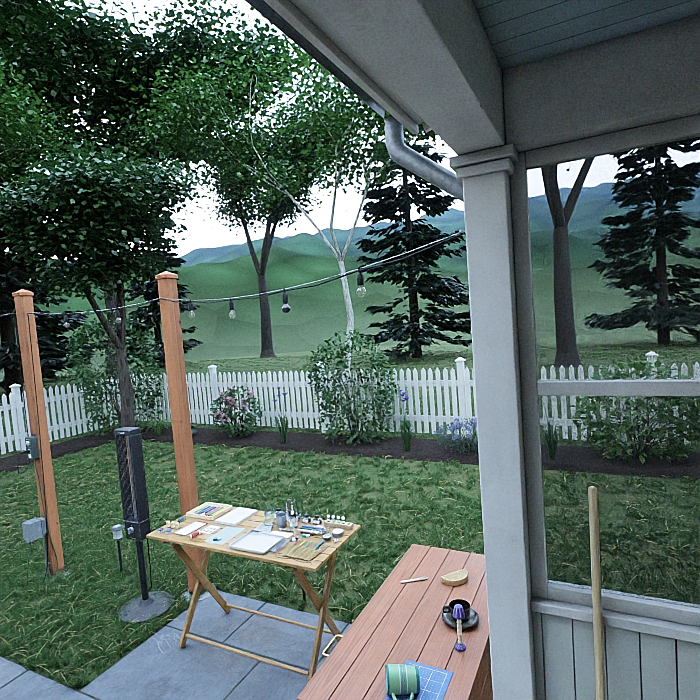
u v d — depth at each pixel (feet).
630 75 3.869
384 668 5.826
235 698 8.028
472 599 7.075
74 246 19.307
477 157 4.388
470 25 3.205
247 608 10.563
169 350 10.870
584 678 4.668
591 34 3.813
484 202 4.485
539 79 4.168
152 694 8.259
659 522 4.342
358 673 5.776
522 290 4.623
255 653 9.117
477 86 3.333
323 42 3.551
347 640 6.384
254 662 8.858
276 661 8.839
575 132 4.118
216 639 9.593
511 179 4.575
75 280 20.268
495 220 4.456
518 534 4.628
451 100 3.298
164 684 8.472
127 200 20.376
